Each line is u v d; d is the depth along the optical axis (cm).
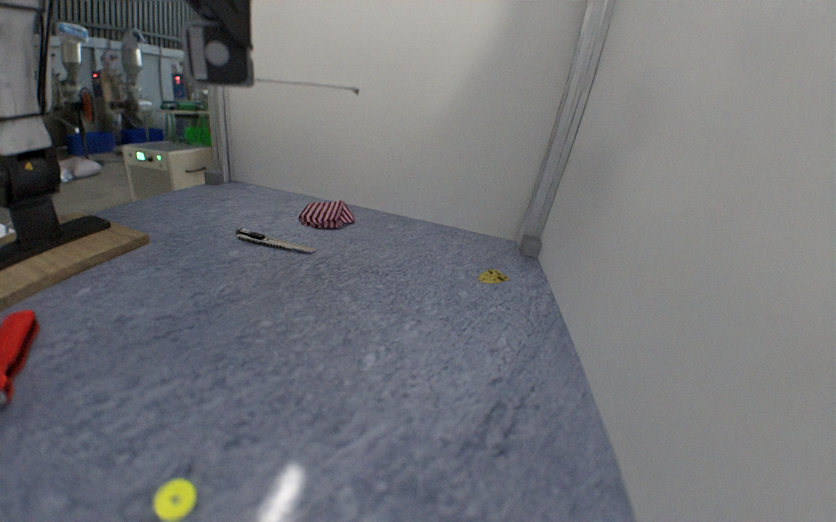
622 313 28.0
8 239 33.7
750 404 12.7
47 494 12.9
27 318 22.7
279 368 27.0
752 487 10.7
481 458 21.9
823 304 9.8
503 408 26.6
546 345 36.0
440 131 64.0
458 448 22.5
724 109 18.6
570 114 53.6
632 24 36.0
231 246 47.0
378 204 75.0
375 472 20.0
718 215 18.3
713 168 19.4
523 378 30.4
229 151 78.0
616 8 42.3
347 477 19.4
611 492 20.0
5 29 20.2
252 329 31.0
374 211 74.7
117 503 14.3
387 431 23.1
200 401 22.4
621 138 35.6
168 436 19.2
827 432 8.1
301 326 32.8
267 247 48.7
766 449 10.8
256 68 67.7
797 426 9.6
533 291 48.5
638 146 31.2
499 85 57.2
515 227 68.7
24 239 31.2
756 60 15.2
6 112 23.6
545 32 51.2
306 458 20.1
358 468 20.1
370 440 22.2
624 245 30.5
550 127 58.1
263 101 70.9
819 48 10.3
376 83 62.9
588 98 50.5
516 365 32.1
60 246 35.2
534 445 23.4
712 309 17.3
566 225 49.6
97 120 427.1
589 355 32.2
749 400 12.8
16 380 18.6
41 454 14.8
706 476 13.8
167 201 61.1
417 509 18.1
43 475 13.7
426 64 58.9
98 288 31.9
